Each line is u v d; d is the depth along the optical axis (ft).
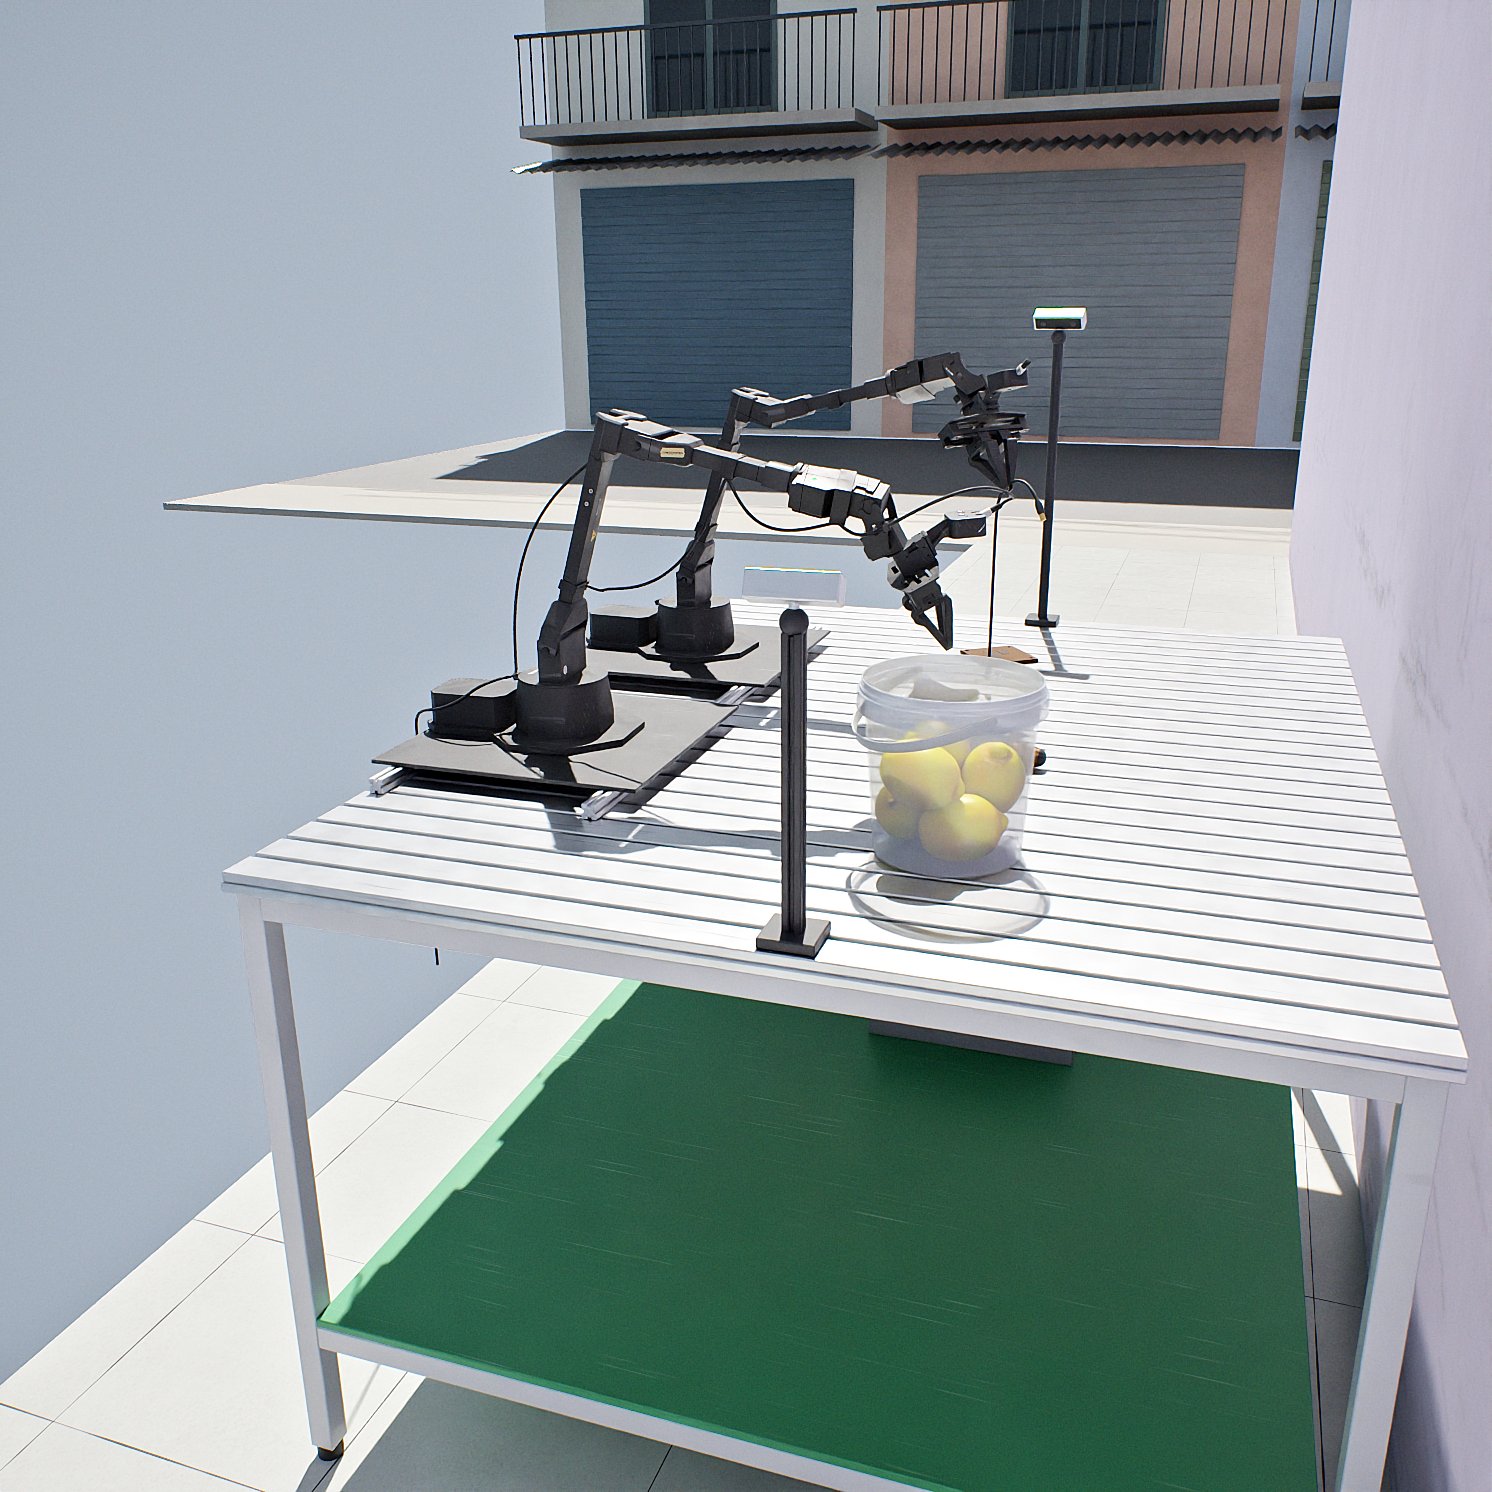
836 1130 6.669
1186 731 6.382
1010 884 4.725
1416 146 9.896
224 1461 5.702
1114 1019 3.913
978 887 4.703
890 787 4.775
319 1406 5.606
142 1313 6.543
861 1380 5.124
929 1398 5.037
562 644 5.924
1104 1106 6.850
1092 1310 5.469
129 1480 5.613
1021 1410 4.980
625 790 5.441
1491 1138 4.416
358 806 5.527
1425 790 6.487
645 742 6.002
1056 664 7.567
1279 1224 5.968
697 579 7.417
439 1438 5.809
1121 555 25.678
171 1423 5.898
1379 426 10.529
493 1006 9.376
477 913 4.559
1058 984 4.033
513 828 5.263
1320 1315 6.473
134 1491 5.561
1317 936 4.323
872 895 4.679
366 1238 7.057
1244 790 5.634
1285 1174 6.308
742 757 6.063
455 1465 5.673
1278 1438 4.849
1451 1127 5.073
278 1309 6.562
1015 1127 6.682
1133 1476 4.697
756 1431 4.896
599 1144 6.572
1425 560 7.274
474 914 4.564
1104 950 4.265
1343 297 16.680
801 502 5.425
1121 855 4.964
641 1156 6.478
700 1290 5.596
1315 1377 6.101
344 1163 7.674
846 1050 7.380
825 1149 6.520
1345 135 20.148
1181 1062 3.915
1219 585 22.931
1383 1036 3.736
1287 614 20.795
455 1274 5.699
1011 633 8.278
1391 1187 3.821
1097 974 4.098
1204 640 8.073
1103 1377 5.129
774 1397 5.047
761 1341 5.320
